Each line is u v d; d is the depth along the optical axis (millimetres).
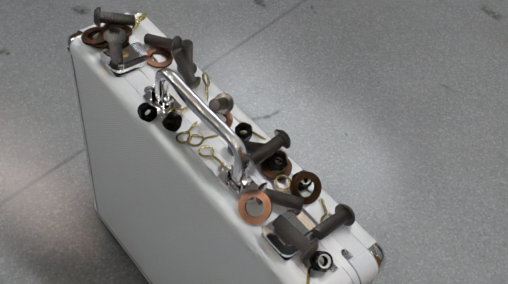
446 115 1138
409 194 1006
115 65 587
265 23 1253
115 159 687
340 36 1254
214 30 1219
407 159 1056
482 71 1232
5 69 1080
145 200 670
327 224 485
